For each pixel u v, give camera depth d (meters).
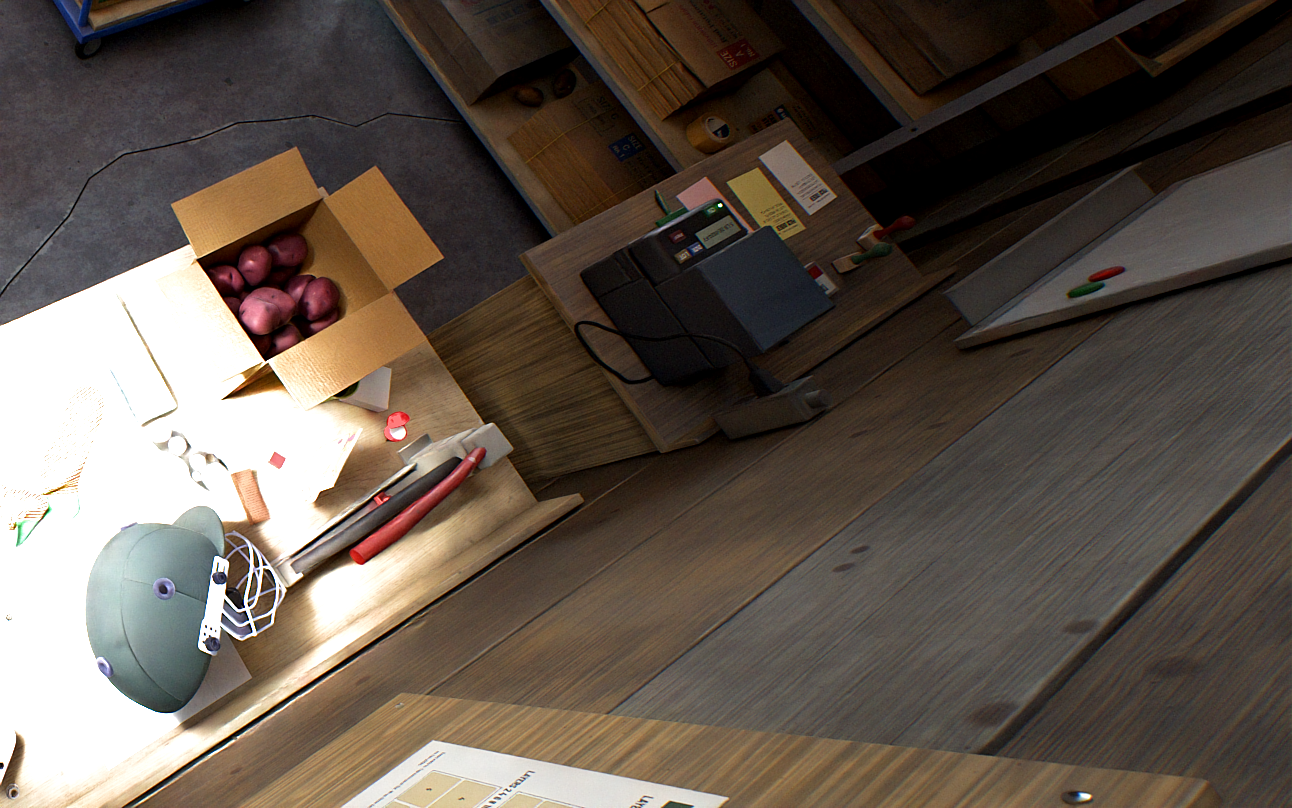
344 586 1.273
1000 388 0.872
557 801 0.545
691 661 0.663
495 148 2.616
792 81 2.791
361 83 2.791
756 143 1.567
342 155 2.678
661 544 0.952
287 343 1.272
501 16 2.595
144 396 1.313
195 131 2.610
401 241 1.236
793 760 0.467
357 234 1.258
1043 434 0.721
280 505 1.298
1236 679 0.389
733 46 2.114
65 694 1.153
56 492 1.241
